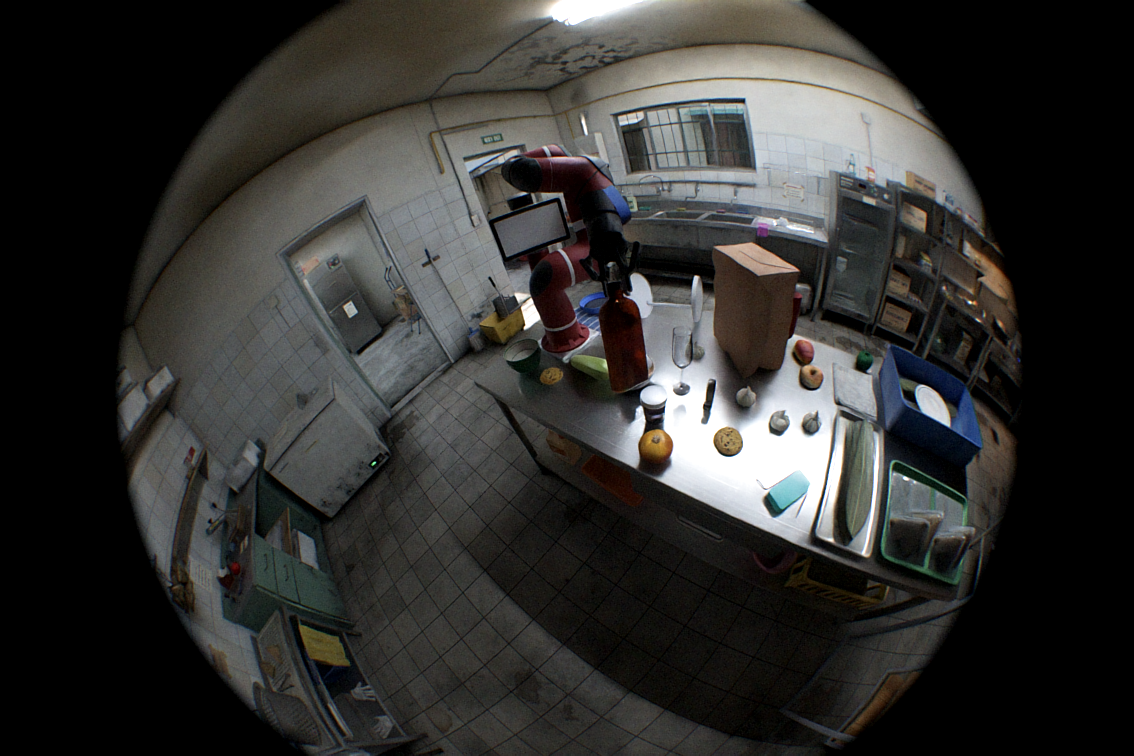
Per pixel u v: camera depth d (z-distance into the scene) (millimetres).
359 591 1219
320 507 1587
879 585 386
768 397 701
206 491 678
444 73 1076
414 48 556
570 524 1400
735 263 629
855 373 622
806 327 1957
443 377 2820
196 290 589
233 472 980
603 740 490
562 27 768
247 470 1101
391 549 1460
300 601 735
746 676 564
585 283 3612
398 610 1124
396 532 1558
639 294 1120
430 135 1696
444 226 2331
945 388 322
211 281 716
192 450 606
